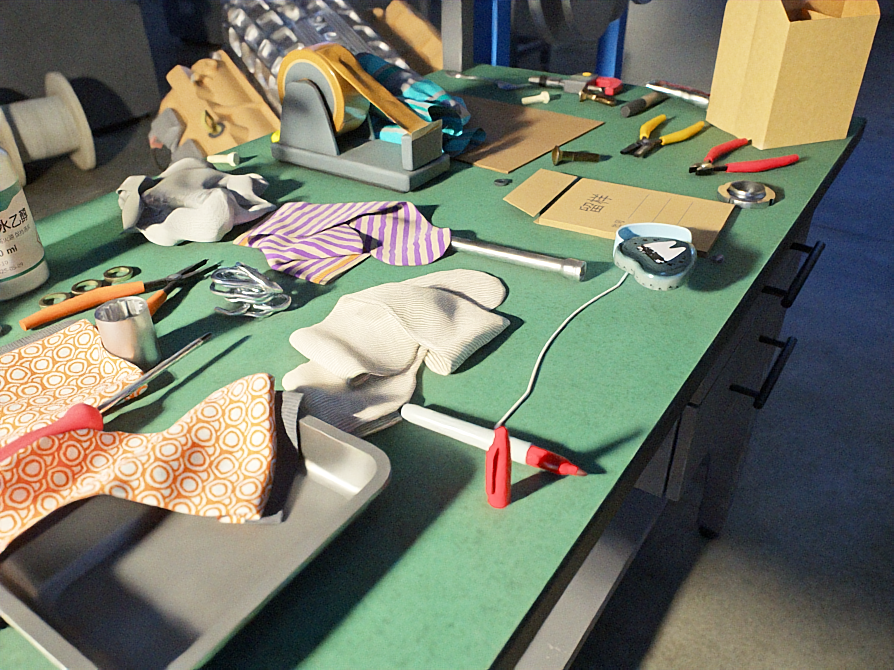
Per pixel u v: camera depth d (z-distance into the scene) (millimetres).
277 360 545
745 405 1229
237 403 446
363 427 475
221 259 683
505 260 660
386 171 801
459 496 426
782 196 783
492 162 875
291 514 416
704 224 713
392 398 492
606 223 718
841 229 2549
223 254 692
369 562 388
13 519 409
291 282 644
